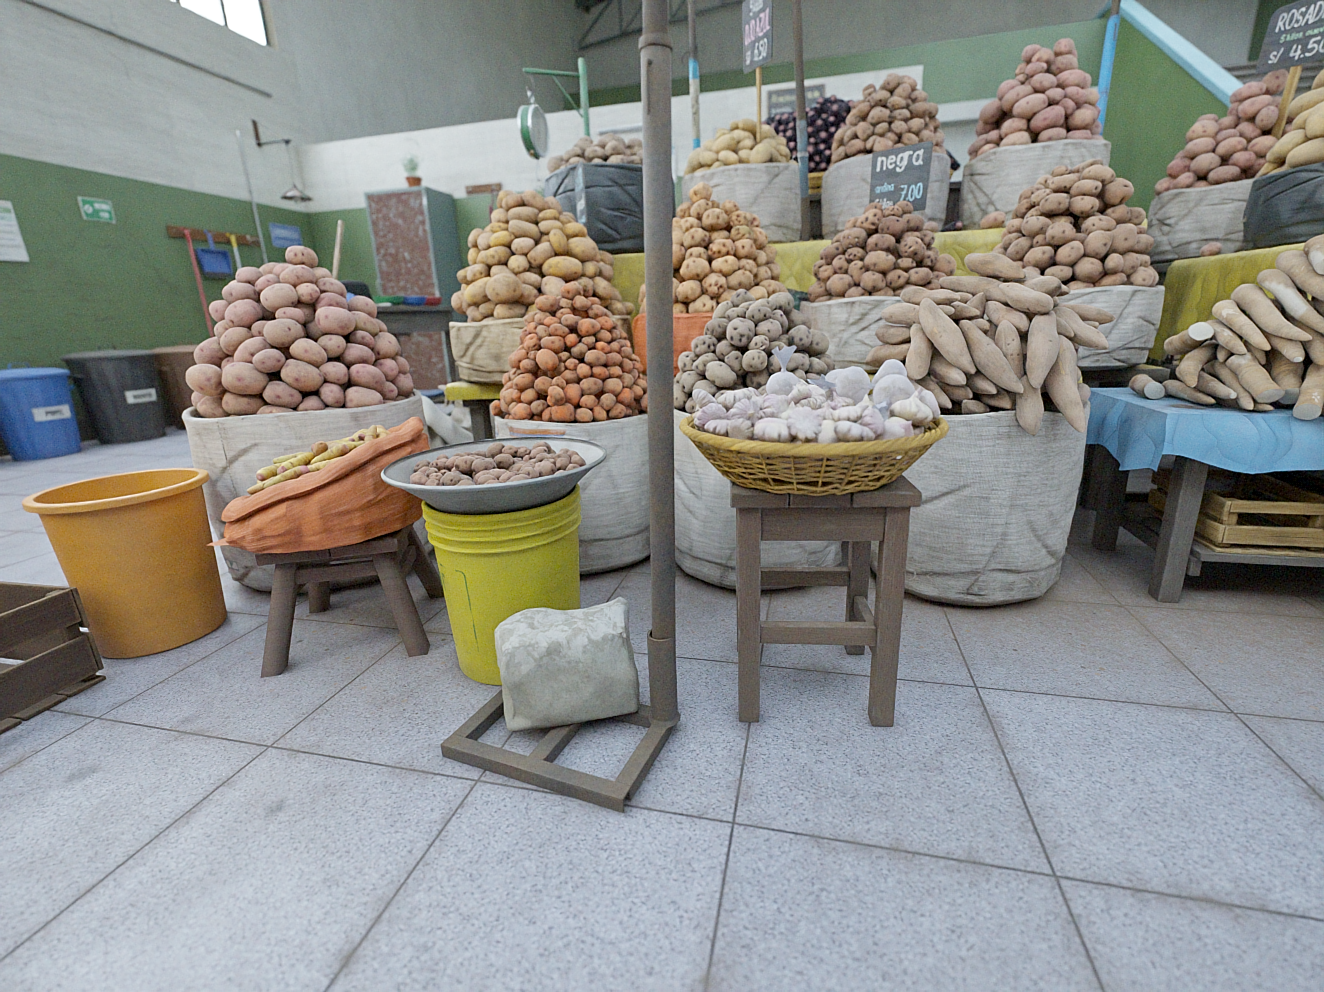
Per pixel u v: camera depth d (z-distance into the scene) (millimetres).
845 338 1798
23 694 1120
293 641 1375
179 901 754
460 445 1337
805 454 795
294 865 798
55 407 3626
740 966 653
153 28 4528
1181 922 680
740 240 1849
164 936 710
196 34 4839
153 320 4591
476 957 673
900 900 718
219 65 5030
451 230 5543
